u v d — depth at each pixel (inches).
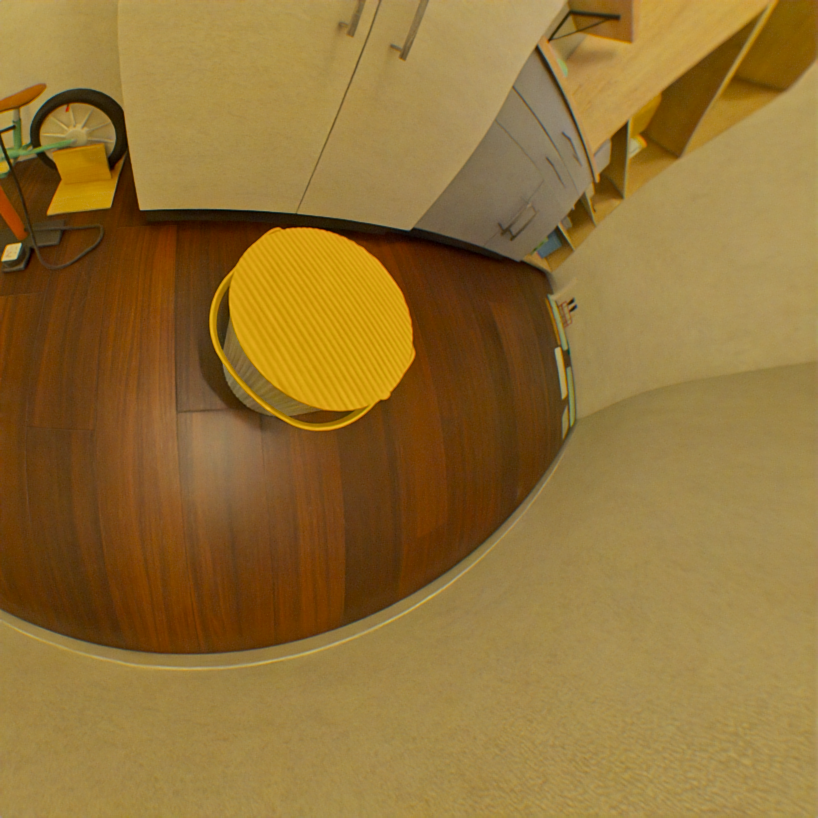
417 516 18.07
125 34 7.96
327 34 8.29
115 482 17.49
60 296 22.38
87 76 21.17
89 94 18.00
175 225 26.57
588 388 20.96
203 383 21.04
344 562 16.41
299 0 6.01
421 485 19.24
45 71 17.95
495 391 23.79
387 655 6.50
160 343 21.84
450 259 30.77
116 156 25.80
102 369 20.51
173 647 12.00
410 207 22.01
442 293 27.91
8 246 22.23
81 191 27.15
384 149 16.28
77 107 19.29
